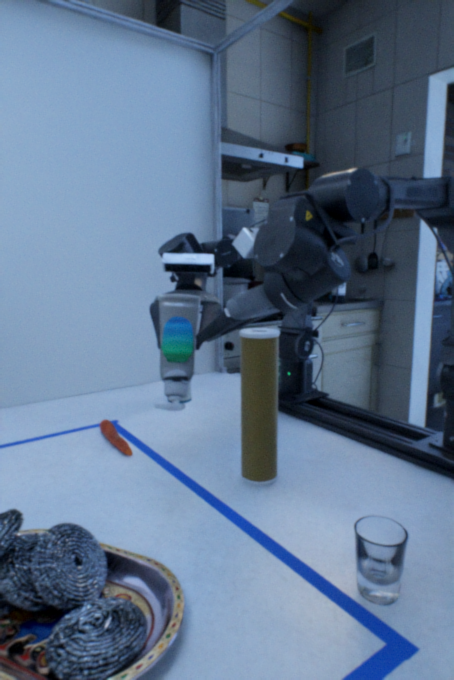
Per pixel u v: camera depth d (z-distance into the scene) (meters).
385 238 2.577
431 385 3.305
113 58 1.161
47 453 0.840
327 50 2.826
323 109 2.900
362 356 2.642
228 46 1.268
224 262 0.876
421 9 2.319
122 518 0.621
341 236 0.474
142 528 0.597
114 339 1.261
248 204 2.718
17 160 1.063
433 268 2.585
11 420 1.023
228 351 1.962
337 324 2.469
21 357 1.125
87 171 1.160
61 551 0.458
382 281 2.677
